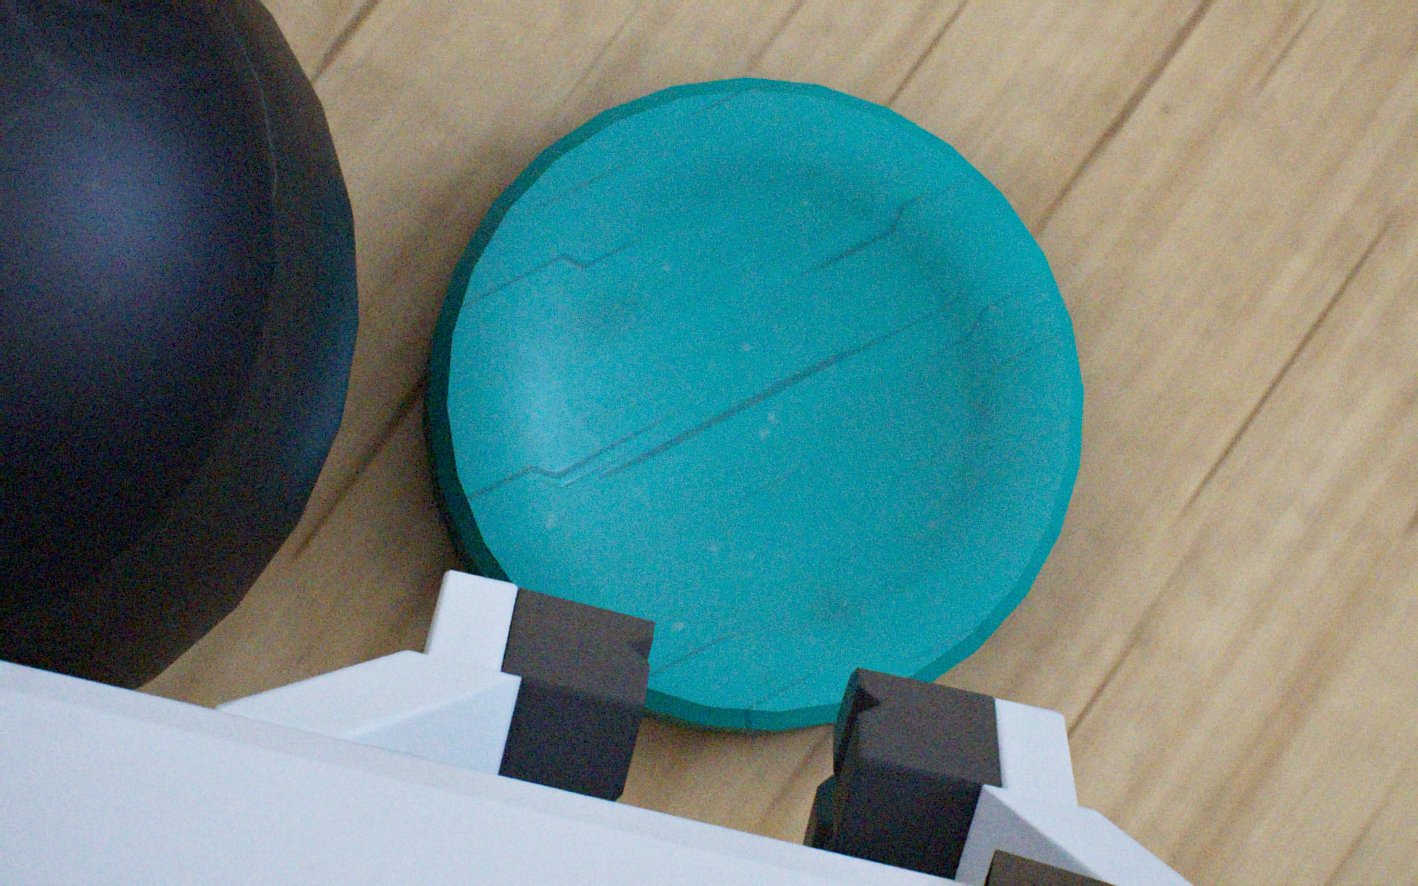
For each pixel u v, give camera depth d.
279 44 0.266
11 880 0.169
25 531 0.243
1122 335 0.322
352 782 0.186
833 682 0.302
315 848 0.179
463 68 0.317
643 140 0.306
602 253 0.306
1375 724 0.320
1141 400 0.321
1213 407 0.322
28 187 0.239
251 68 0.257
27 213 0.239
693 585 0.303
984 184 0.311
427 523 0.311
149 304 0.244
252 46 0.259
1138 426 0.321
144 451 0.246
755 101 0.308
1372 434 0.324
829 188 0.309
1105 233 0.323
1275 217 0.325
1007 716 0.238
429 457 0.308
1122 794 0.316
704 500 0.304
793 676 0.302
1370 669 0.321
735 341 0.307
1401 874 0.319
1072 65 0.325
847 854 0.229
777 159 0.308
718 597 0.304
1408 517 0.323
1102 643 0.318
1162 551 0.320
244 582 0.266
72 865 0.172
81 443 0.243
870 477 0.307
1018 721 0.238
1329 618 0.321
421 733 0.216
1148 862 0.221
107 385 0.243
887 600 0.304
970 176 0.310
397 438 0.311
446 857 0.181
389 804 0.185
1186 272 0.324
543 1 0.318
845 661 0.303
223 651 0.307
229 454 0.253
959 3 0.324
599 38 0.319
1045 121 0.324
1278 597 0.321
